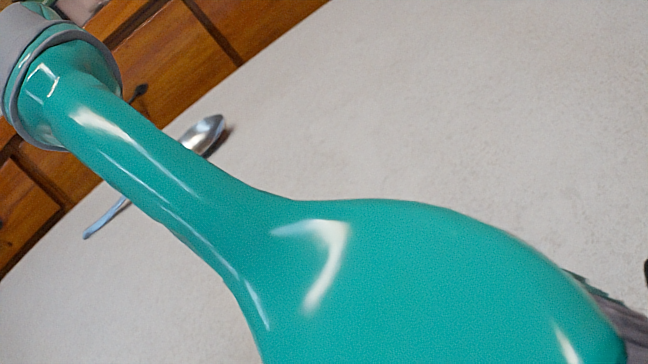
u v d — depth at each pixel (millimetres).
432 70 389
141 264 450
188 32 840
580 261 203
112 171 88
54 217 963
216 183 85
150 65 851
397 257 72
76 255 577
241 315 316
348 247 78
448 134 322
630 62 260
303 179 387
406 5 509
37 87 98
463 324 57
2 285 732
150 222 503
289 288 80
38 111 100
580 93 273
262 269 82
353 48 507
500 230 64
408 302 65
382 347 64
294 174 400
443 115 340
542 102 289
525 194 250
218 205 84
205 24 861
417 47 430
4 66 108
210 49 866
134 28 828
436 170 305
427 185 301
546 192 242
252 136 498
